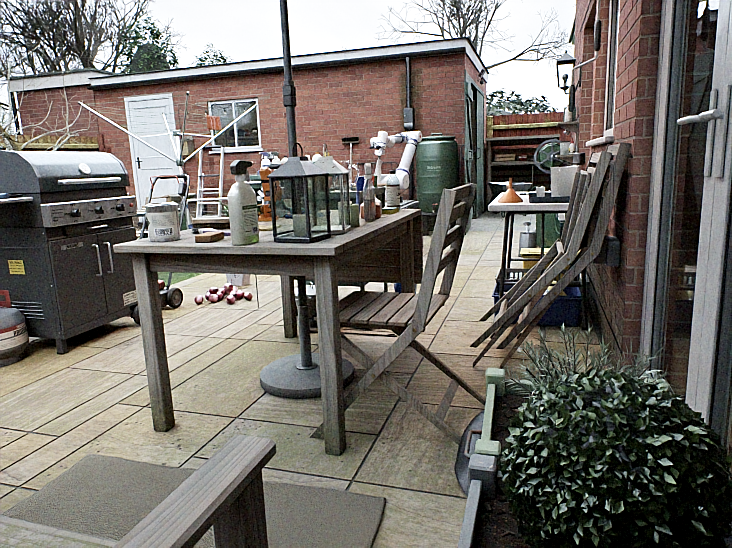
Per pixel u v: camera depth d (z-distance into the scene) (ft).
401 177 18.988
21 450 6.467
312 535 4.743
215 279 16.104
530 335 9.899
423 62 23.893
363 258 9.897
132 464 5.989
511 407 3.981
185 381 8.423
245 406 7.418
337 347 5.861
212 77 27.072
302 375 7.906
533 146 33.271
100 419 7.201
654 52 6.683
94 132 30.202
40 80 30.379
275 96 26.324
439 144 22.507
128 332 11.084
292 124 7.478
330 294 5.677
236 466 2.064
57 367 9.226
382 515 5.004
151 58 48.118
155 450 6.341
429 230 25.319
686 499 1.872
